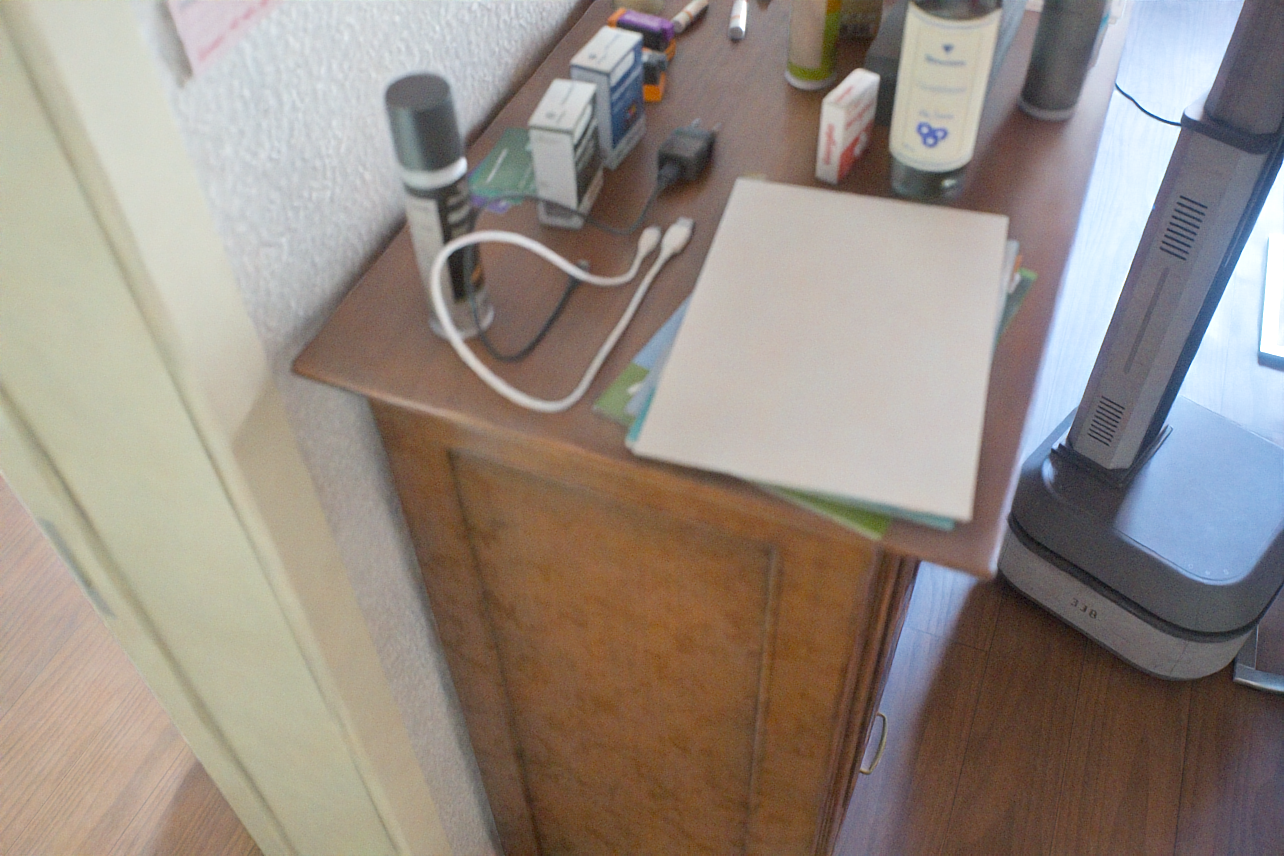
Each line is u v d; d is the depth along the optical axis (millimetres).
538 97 1046
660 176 938
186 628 1062
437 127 712
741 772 1180
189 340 731
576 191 891
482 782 1474
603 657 1118
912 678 1989
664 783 1272
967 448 737
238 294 764
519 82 1100
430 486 1006
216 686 1146
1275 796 1831
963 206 923
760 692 1041
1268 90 1404
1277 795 1832
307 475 904
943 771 1876
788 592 911
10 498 2317
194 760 1929
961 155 892
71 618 2123
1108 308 2583
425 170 731
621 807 1369
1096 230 2763
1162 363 1734
